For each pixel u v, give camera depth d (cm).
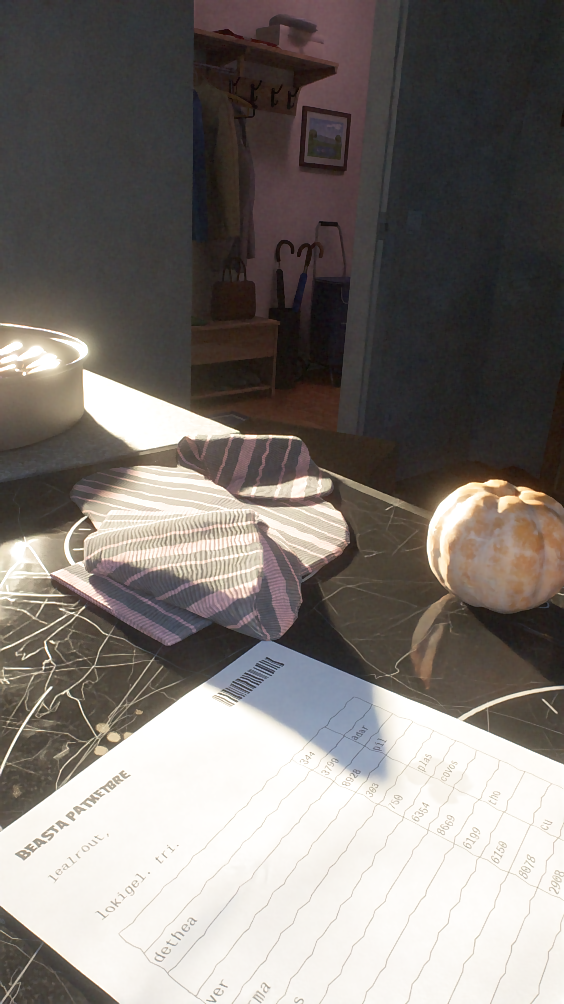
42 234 168.0
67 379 57.5
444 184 281.8
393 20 244.6
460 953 19.0
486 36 271.6
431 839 22.3
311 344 477.3
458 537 33.3
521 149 304.8
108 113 173.9
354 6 438.3
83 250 178.0
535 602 33.9
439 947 19.1
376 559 40.1
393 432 309.7
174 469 50.2
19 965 18.2
